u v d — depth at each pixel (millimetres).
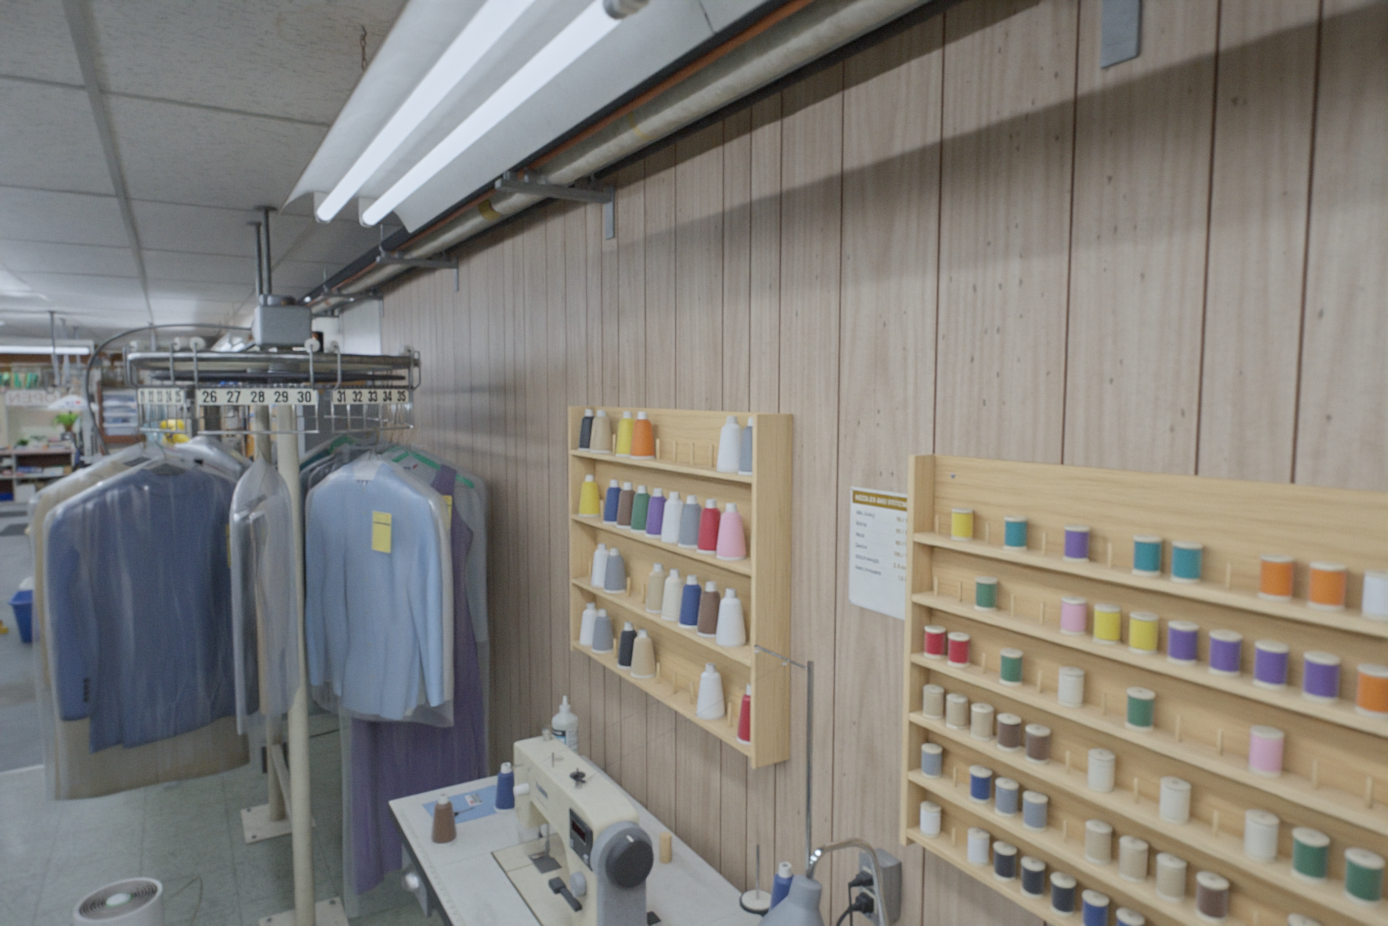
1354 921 877
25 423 15325
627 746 2337
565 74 1035
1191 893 1019
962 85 1274
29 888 3136
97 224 3367
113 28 1540
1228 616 970
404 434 4432
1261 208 934
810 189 1581
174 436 7734
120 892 2455
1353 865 844
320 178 1627
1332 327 882
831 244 1538
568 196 2210
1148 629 1018
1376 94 842
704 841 2006
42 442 14072
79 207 3051
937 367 1338
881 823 1489
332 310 5940
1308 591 900
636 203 2163
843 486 1537
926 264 1348
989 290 1247
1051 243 1157
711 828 1977
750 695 1712
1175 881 1002
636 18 878
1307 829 898
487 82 1119
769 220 1692
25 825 3589
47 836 3501
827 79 1529
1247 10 938
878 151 1428
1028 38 1174
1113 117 1074
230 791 3897
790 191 1632
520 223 2870
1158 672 1042
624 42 921
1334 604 852
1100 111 1089
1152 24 1028
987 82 1235
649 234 2112
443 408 3776
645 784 2254
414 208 1734
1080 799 1141
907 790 1354
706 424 1900
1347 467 876
